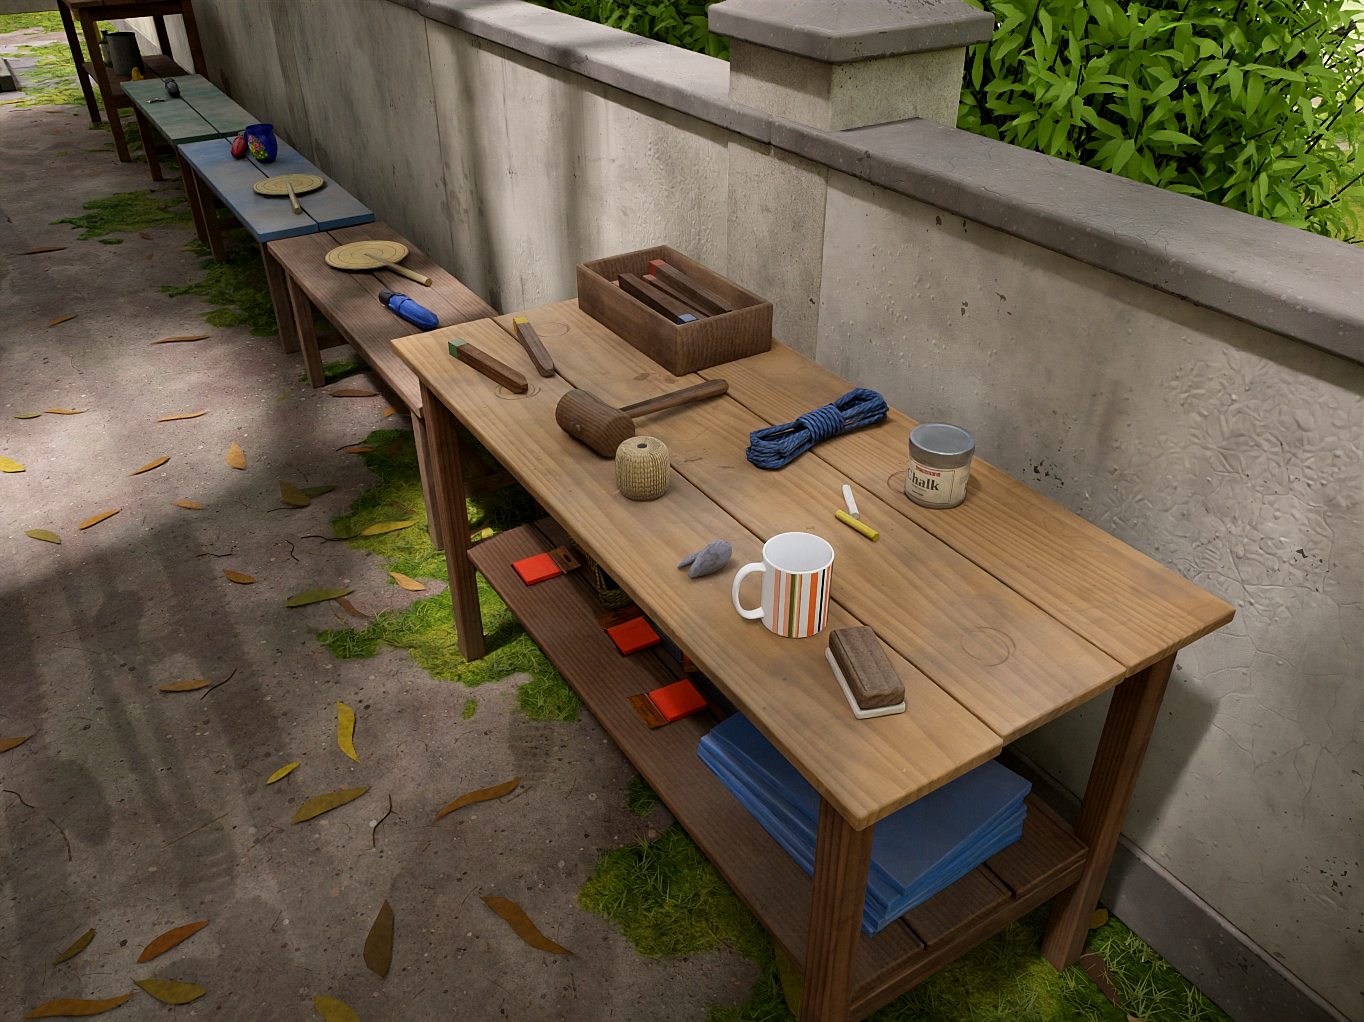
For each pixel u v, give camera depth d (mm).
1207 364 1348
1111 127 3056
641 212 2441
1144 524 1504
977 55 3097
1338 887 1411
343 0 3771
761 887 1499
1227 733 1489
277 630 2419
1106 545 1420
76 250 4504
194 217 4533
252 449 3100
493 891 1835
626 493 1510
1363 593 1264
